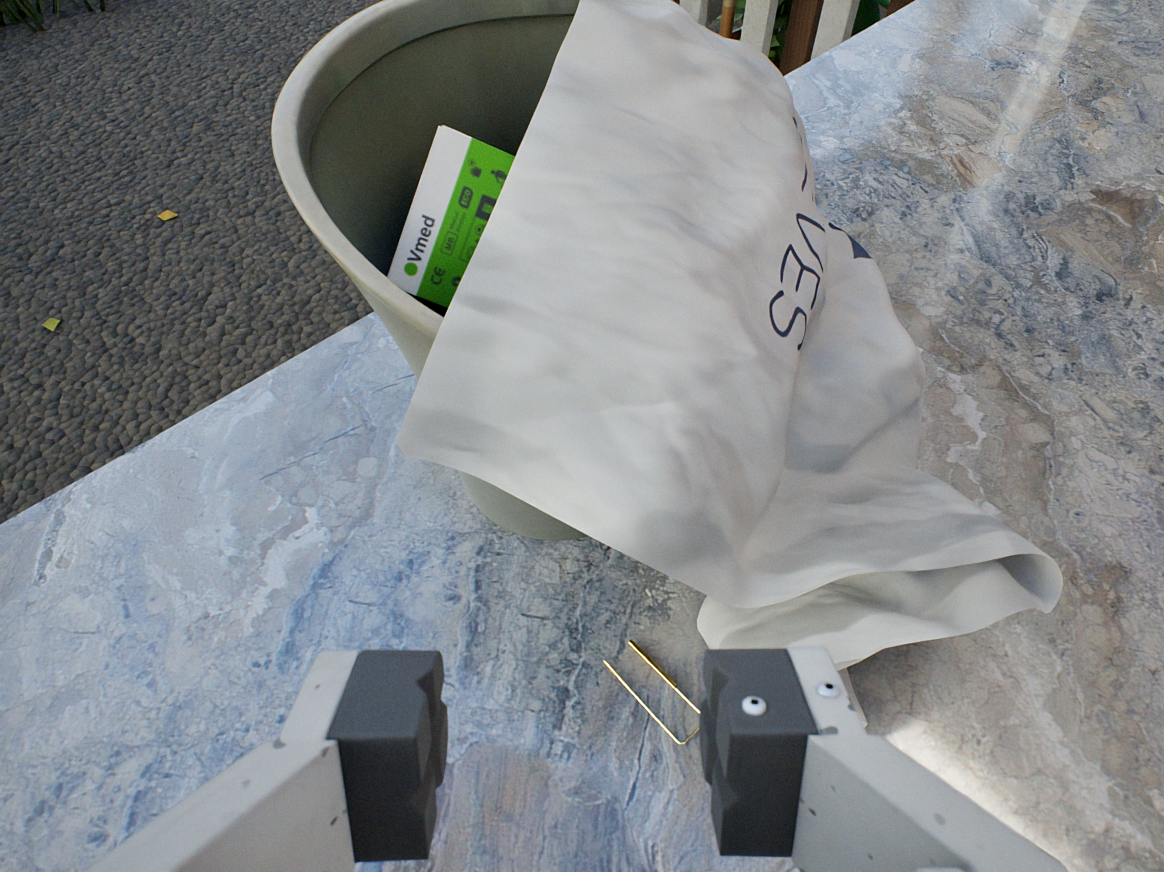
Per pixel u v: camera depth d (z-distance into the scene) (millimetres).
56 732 307
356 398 402
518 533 354
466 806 291
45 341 1463
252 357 1440
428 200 242
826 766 84
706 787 295
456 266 249
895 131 534
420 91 288
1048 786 295
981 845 72
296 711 89
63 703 313
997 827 74
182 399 1384
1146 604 337
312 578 344
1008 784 295
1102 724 308
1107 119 541
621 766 299
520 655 324
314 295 1532
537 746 303
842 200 492
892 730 306
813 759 86
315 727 87
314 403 400
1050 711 311
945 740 304
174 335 1472
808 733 87
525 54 296
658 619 333
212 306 1515
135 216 1668
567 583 342
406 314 227
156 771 298
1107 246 467
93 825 288
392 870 279
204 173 1753
